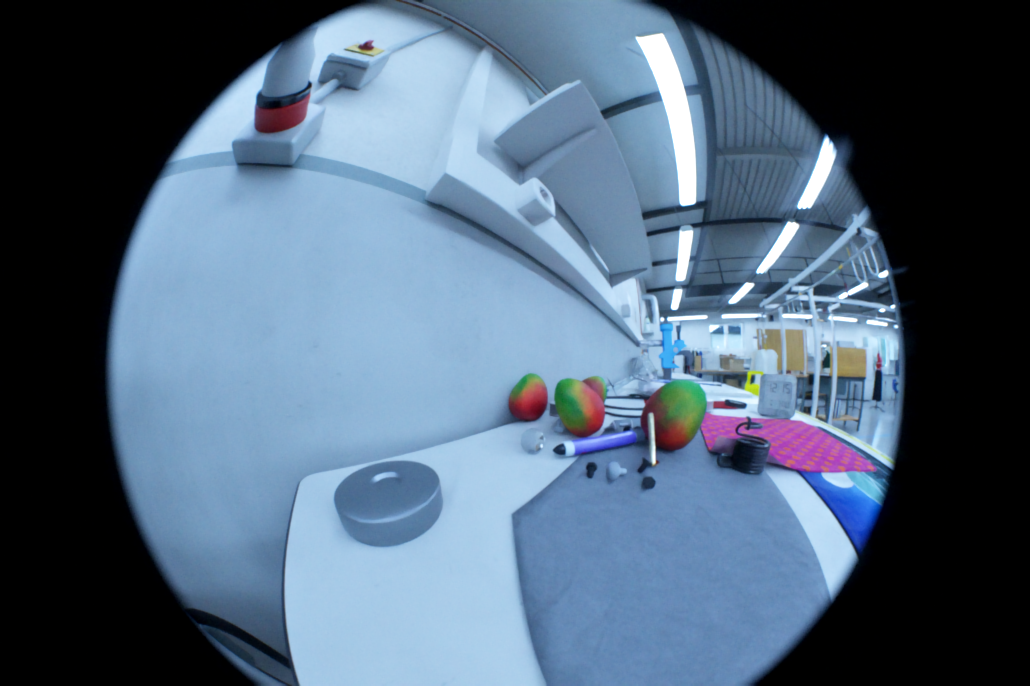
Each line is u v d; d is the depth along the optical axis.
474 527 0.097
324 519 0.076
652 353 2.673
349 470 0.141
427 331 0.236
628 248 0.688
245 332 0.086
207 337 0.052
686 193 0.855
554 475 0.157
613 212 0.491
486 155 0.283
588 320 0.664
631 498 0.108
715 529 0.055
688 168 0.617
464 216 0.259
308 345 0.136
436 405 0.248
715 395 0.436
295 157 0.064
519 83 0.376
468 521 0.102
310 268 0.127
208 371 0.055
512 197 0.259
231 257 0.058
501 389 0.338
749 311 3.340
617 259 0.798
